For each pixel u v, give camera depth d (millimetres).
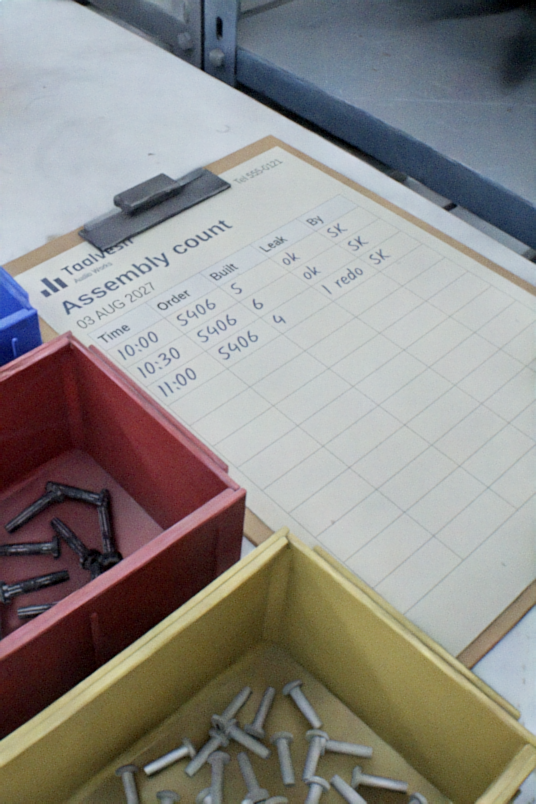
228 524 309
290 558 294
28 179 591
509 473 384
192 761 292
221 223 535
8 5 808
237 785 293
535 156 542
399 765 293
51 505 390
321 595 289
